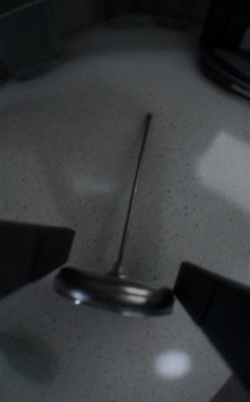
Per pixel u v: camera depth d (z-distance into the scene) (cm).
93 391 6.7
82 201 10.8
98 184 11.2
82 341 8.1
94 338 8.2
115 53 17.2
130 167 11.6
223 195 11.1
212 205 10.9
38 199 10.8
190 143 12.4
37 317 8.4
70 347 7.9
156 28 22.4
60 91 14.3
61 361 7.4
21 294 8.8
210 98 14.4
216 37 15.0
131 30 21.3
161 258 9.8
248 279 9.3
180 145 12.3
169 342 8.2
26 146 12.1
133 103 13.6
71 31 19.3
